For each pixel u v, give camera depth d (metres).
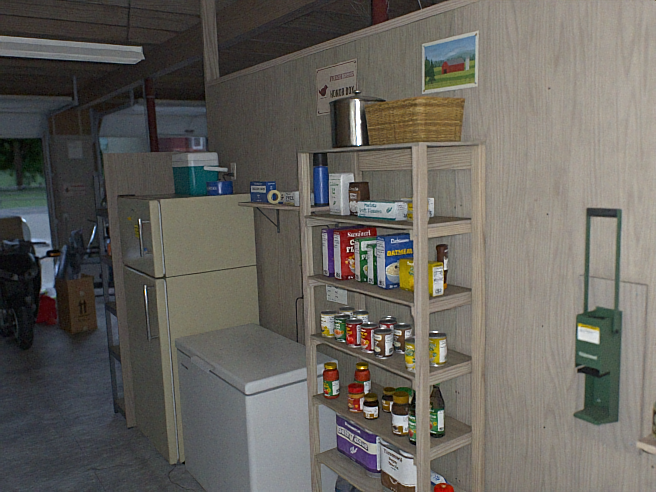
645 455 1.826
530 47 2.005
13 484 3.517
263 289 3.845
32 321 6.213
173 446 3.594
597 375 1.793
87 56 3.165
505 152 2.138
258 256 3.853
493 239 2.227
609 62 1.785
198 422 3.271
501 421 2.292
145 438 4.058
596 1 1.797
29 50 2.969
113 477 3.557
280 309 3.683
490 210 2.224
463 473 2.497
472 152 2.211
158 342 3.514
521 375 2.188
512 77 2.078
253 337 3.406
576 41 1.865
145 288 3.436
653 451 1.668
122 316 4.093
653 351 1.770
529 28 2.000
